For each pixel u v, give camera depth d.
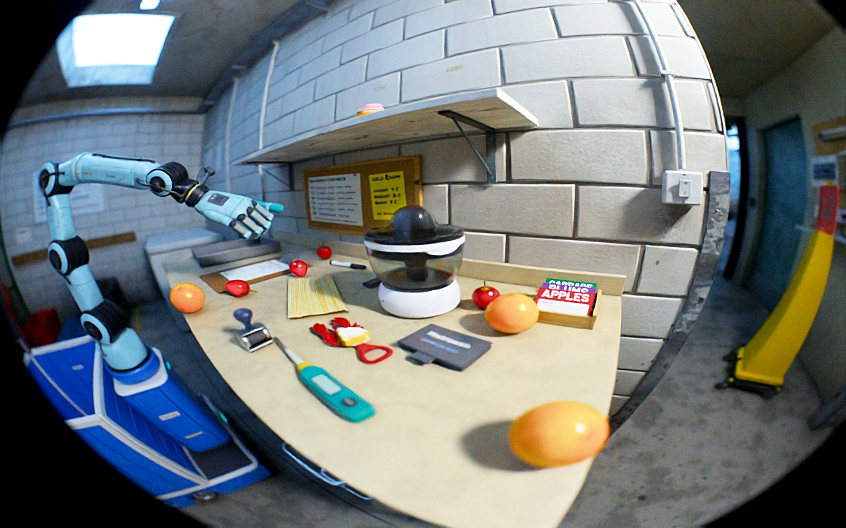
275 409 0.195
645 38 0.359
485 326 0.437
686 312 0.453
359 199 0.828
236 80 1.318
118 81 0.743
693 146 0.395
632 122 0.447
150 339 1.016
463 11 0.531
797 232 1.061
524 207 0.604
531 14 0.457
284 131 1.031
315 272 0.726
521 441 0.138
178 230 1.817
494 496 0.097
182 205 1.915
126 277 1.355
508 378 0.289
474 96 0.365
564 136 0.524
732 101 1.565
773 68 0.731
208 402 0.578
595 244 0.544
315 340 0.371
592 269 0.557
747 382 0.592
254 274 0.665
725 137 0.351
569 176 0.540
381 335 0.404
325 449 0.148
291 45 0.944
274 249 0.941
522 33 0.488
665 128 0.419
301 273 0.669
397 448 0.165
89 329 0.214
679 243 0.452
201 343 0.294
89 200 0.988
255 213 0.466
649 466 0.387
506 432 0.189
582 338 0.371
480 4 0.502
